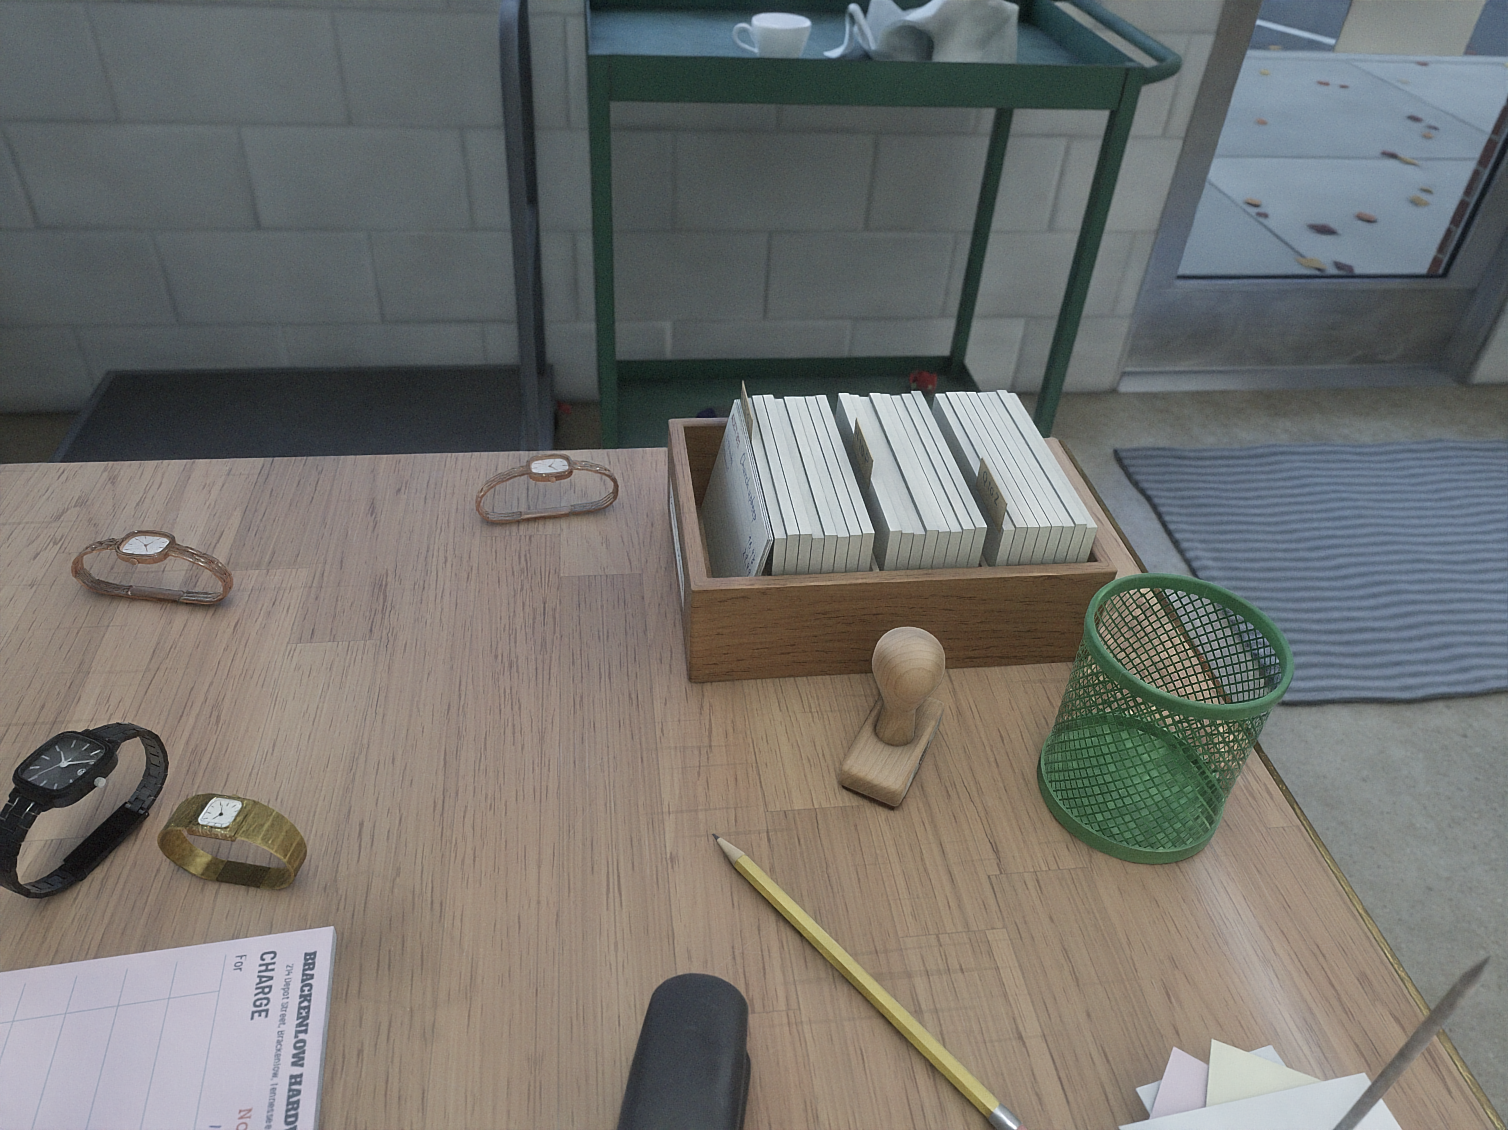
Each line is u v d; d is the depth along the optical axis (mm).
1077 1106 396
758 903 454
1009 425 604
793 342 2487
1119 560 649
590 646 567
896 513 534
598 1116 384
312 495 654
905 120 2209
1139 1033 419
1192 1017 425
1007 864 476
